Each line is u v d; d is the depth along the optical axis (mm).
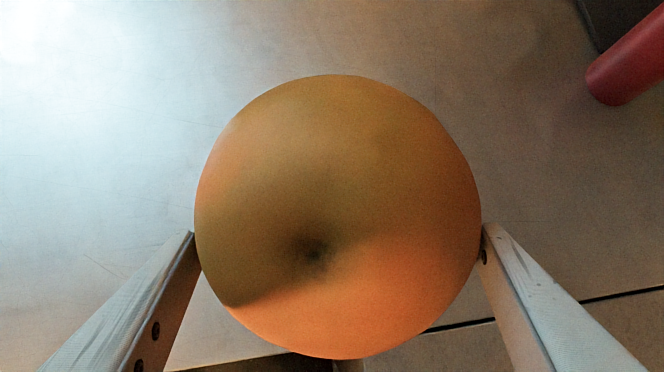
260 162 89
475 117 431
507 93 441
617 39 457
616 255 406
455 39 452
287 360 1198
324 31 443
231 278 92
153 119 405
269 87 422
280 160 87
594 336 79
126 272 369
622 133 440
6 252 365
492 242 108
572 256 402
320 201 85
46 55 413
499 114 434
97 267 368
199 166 397
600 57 433
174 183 391
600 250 406
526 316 86
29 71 408
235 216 89
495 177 417
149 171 392
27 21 421
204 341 360
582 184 422
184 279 107
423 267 88
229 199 90
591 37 467
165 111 408
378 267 85
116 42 422
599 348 77
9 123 394
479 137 426
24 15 422
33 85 405
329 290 88
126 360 79
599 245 407
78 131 397
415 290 89
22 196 378
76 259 368
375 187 85
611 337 79
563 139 433
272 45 434
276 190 86
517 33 460
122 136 399
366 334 92
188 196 389
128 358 79
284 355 1200
